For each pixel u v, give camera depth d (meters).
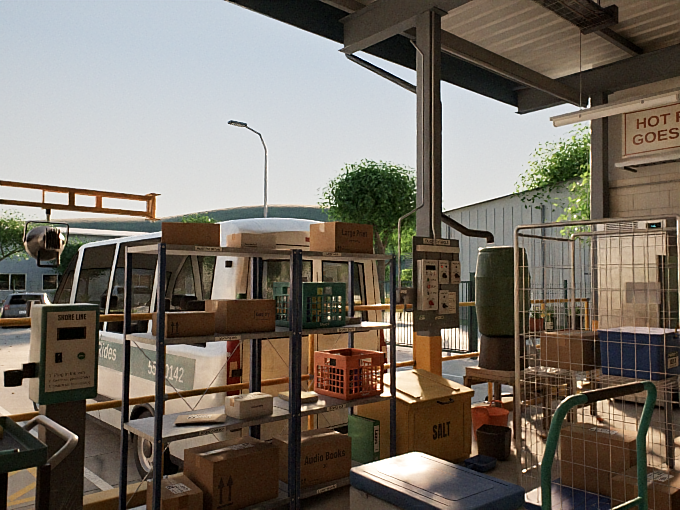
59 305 2.758
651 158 6.726
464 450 4.231
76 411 2.824
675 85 6.885
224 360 4.717
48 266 2.949
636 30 6.623
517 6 6.030
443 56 7.142
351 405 3.593
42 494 1.451
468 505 2.047
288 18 5.582
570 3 3.565
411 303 4.787
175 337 2.923
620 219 2.690
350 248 3.722
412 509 2.122
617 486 2.722
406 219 36.207
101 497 3.281
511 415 5.725
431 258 4.976
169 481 3.066
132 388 5.914
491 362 5.130
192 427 2.975
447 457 4.111
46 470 1.458
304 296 3.427
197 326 2.998
